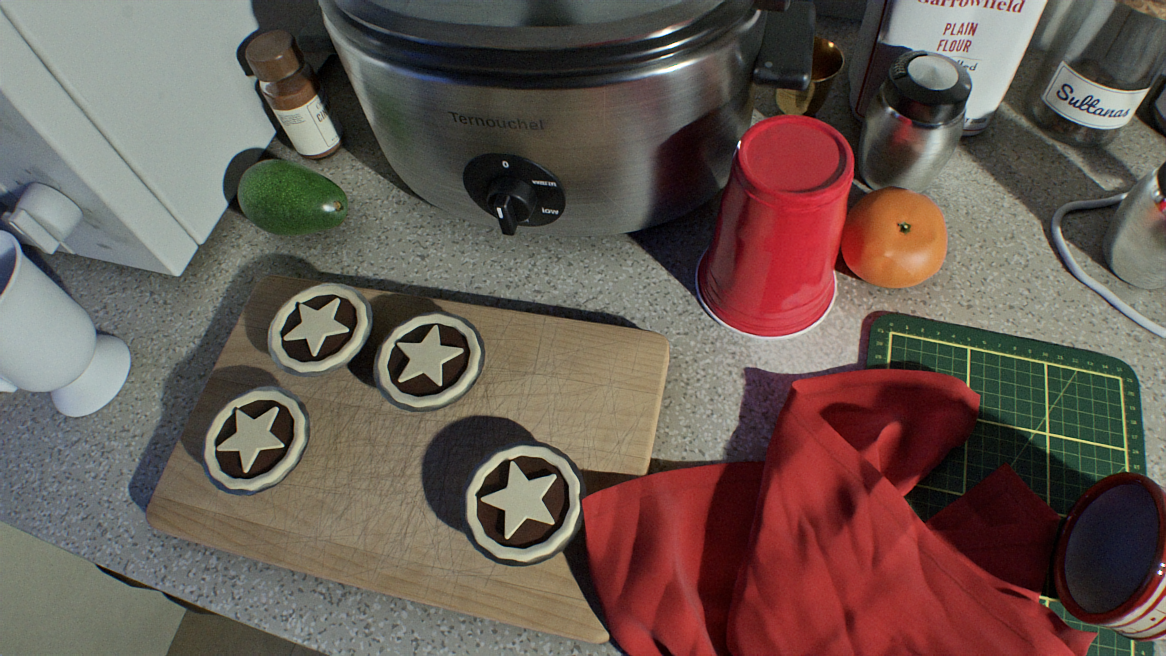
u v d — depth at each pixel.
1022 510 0.381
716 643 0.356
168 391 0.468
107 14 0.387
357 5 0.388
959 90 0.425
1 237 0.392
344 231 0.526
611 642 0.370
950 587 0.361
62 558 0.983
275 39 0.490
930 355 0.434
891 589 0.361
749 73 0.421
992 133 0.527
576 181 0.433
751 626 0.350
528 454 0.386
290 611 0.389
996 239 0.478
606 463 0.401
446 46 0.370
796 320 0.443
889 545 0.371
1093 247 0.469
